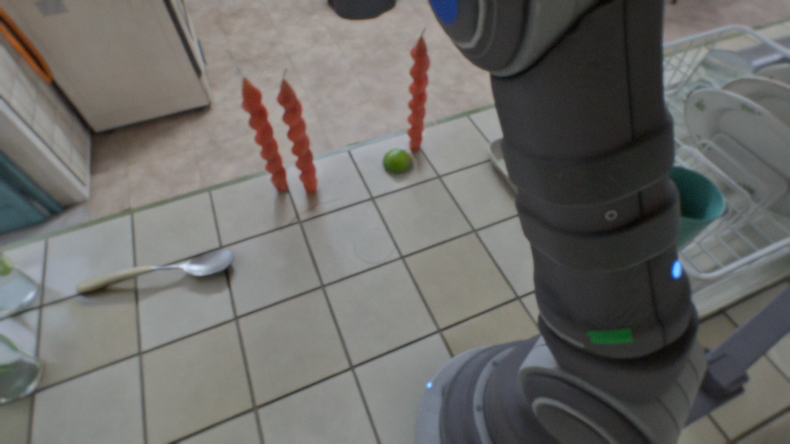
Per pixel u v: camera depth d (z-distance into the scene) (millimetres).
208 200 594
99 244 550
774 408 427
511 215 576
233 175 1833
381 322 484
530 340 267
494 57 108
